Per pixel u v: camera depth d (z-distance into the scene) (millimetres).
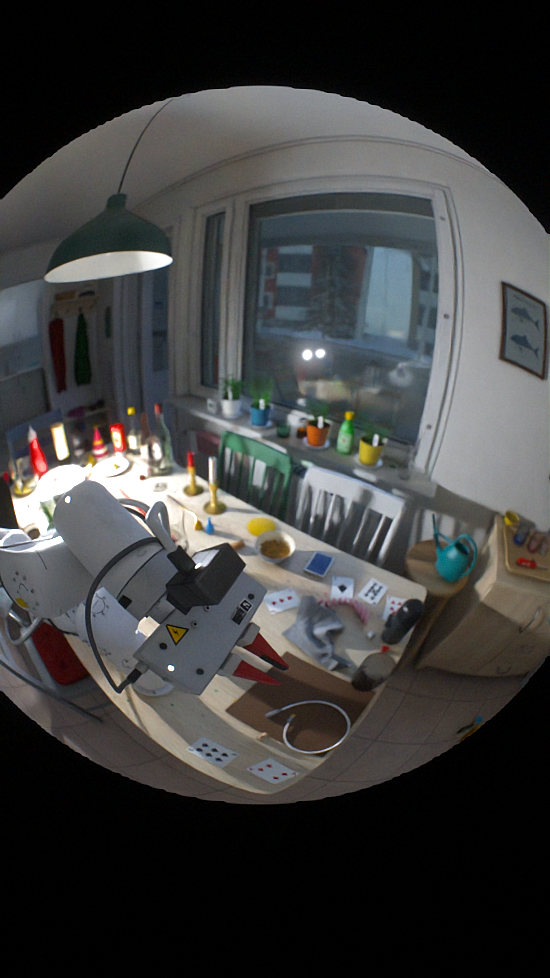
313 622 606
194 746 270
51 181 501
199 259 1516
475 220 516
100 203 1278
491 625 584
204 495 1087
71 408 2666
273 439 1368
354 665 484
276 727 339
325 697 408
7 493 1102
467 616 661
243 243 1301
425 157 434
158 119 338
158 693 386
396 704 747
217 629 211
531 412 677
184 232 1439
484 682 598
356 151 637
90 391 2809
